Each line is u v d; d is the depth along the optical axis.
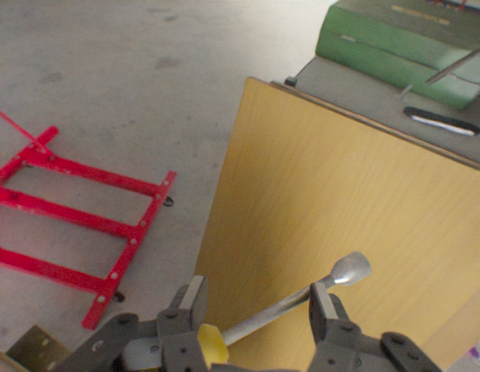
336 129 0.696
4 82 2.290
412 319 0.799
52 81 2.380
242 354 1.167
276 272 0.935
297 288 0.925
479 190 0.621
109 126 2.109
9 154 1.820
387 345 0.116
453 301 0.734
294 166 0.776
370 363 0.118
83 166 1.659
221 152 2.080
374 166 0.692
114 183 1.631
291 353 1.047
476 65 0.730
